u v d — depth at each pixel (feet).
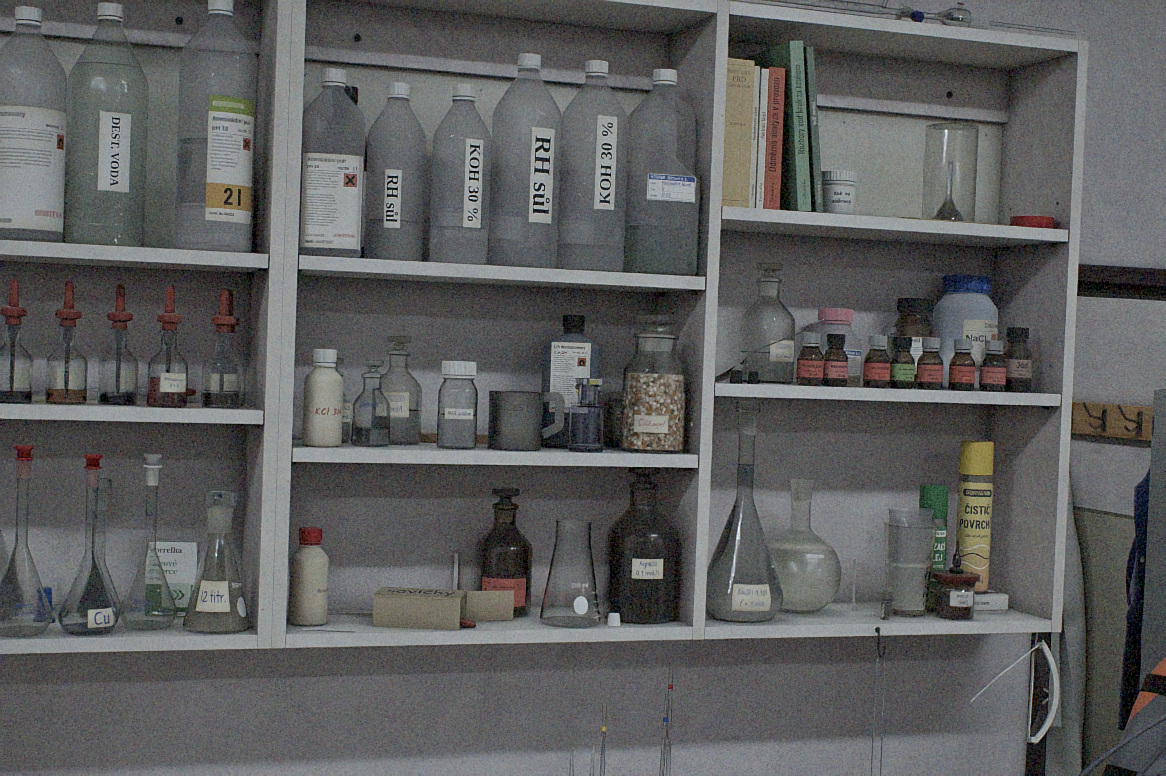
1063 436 8.096
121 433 7.324
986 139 8.630
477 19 7.696
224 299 6.942
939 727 8.692
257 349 7.170
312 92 7.519
